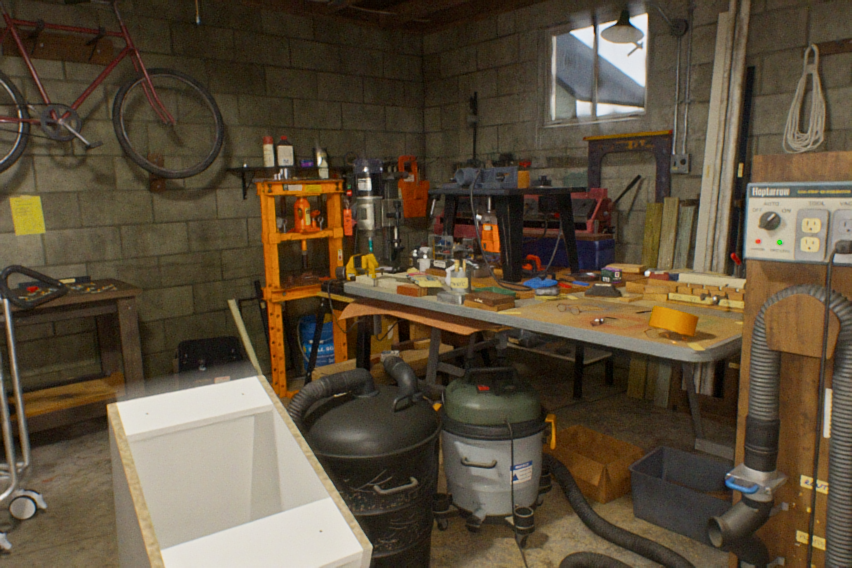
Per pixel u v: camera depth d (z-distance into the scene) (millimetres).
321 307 3092
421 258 3074
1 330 3414
